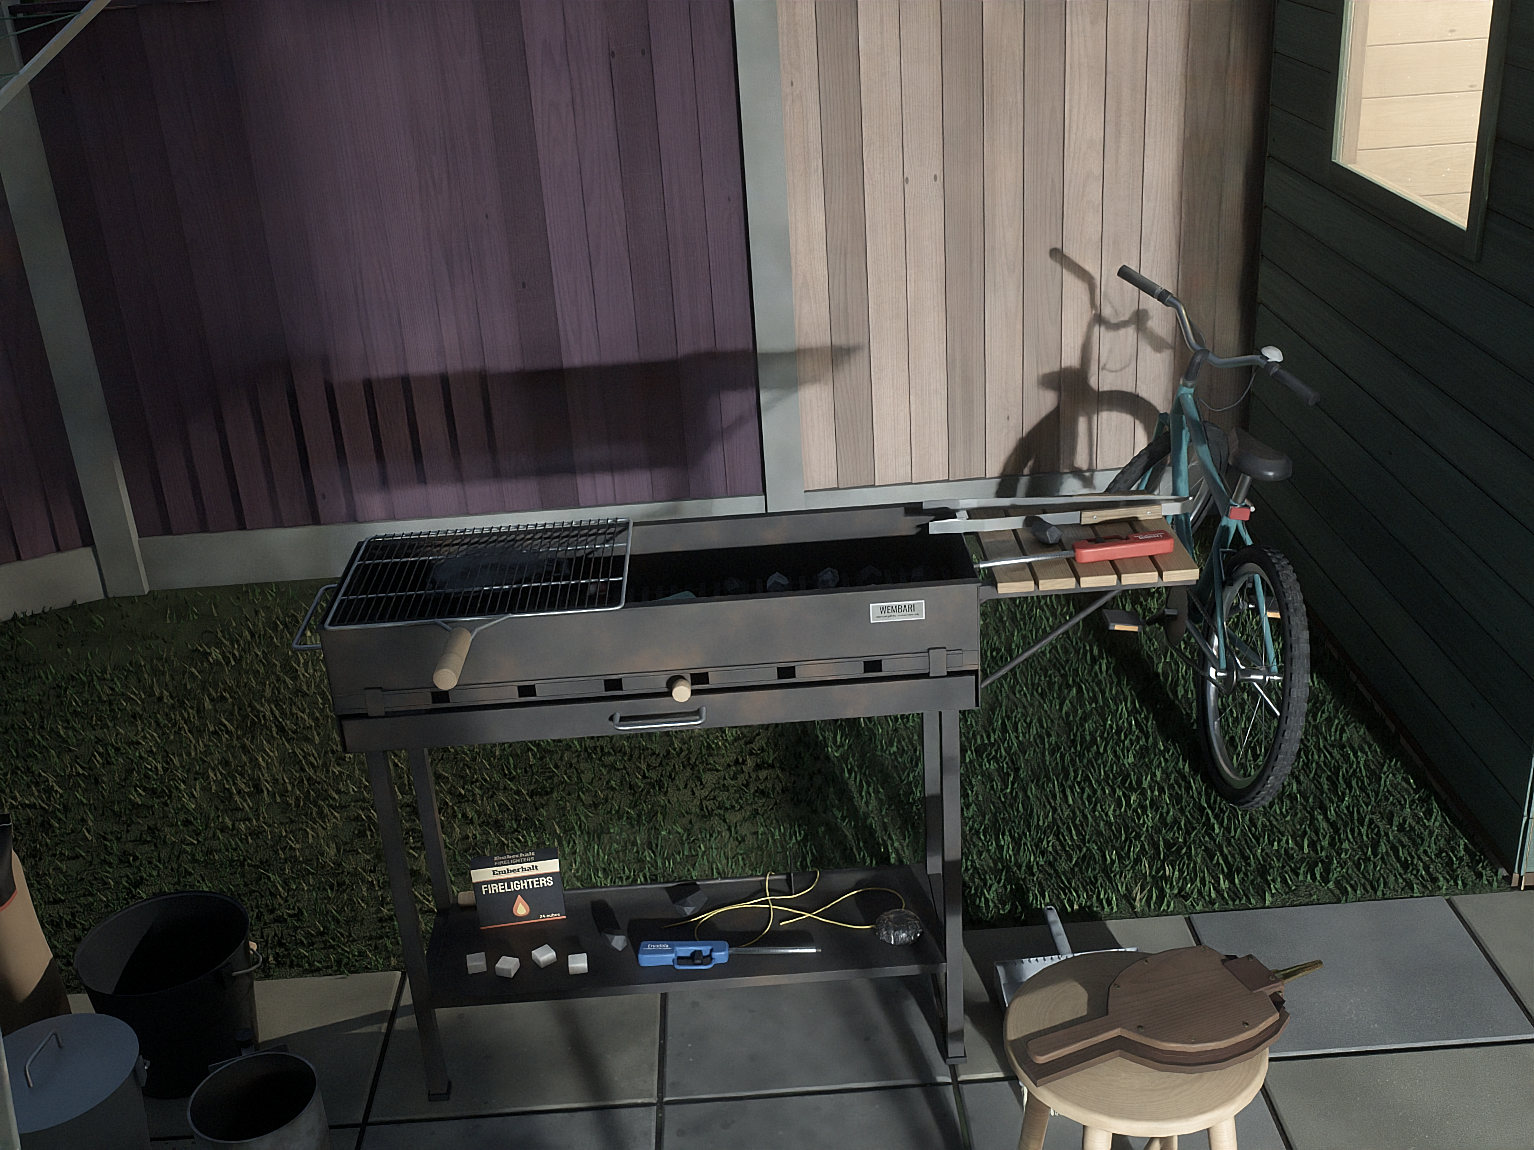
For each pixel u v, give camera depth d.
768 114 3.923
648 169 4.018
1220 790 3.155
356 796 3.389
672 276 4.125
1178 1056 1.871
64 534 4.308
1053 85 3.964
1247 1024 1.869
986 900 2.927
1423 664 3.178
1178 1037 1.859
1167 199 4.088
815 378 4.254
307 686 3.850
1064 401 4.297
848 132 3.995
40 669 4.029
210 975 2.516
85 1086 2.247
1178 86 3.975
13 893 2.509
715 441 4.321
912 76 3.941
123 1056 2.305
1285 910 2.843
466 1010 2.741
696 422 4.292
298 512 4.364
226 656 4.029
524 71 3.914
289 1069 2.274
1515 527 2.756
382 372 4.208
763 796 3.290
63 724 3.760
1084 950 2.780
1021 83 3.962
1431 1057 2.493
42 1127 2.185
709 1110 2.489
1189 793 3.182
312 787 3.434
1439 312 2.991
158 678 3.943
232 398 4.225
